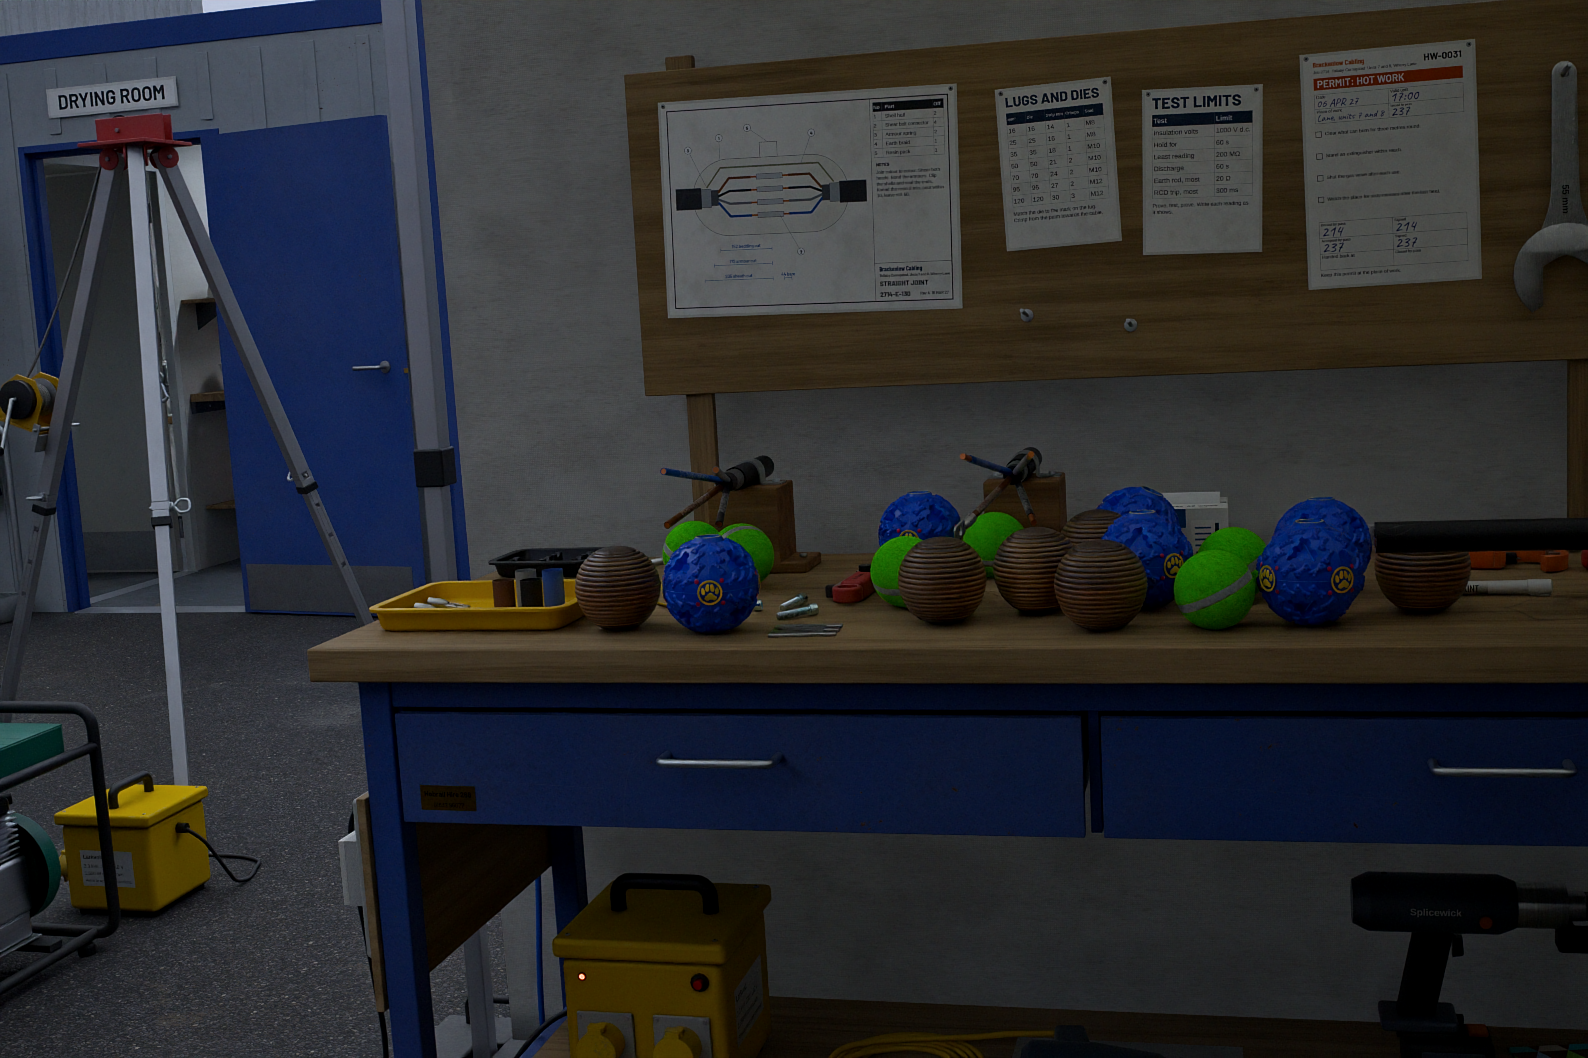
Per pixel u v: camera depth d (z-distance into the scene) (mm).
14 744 3330
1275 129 2284
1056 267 2377
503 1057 2862
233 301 4936
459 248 2677
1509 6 2195
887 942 2672
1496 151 2223
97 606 7957
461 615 2079
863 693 1922
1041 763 1870
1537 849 2419
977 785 1891
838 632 1958
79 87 7447
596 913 2337
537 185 2631
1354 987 2508
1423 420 2375
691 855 2727
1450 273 2256
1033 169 2365
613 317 2632
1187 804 1839
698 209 2484
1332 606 1812
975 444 2528
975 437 2526
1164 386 2452
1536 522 1701
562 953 2250
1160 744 1837
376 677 2013
